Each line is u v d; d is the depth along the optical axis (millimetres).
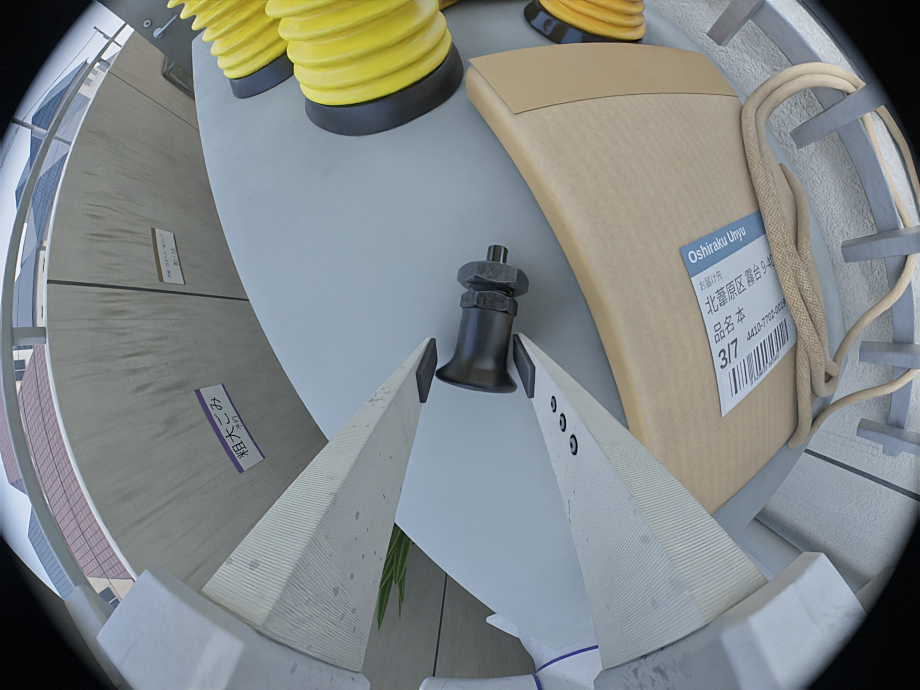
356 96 87
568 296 109
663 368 83
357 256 113
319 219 114
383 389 58
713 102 72
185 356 514
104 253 303
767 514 272
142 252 447
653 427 86
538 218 108
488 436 113
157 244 515
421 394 77
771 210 66
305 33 51
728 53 72
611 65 76
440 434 115
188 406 457
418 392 77
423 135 109
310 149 113
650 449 89
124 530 158
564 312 109
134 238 420
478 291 89
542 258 109
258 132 114
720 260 78
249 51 78
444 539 117
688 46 89
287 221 115
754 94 57
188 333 555
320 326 116
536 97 80
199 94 117
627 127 79
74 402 163
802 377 70
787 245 65
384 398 53
